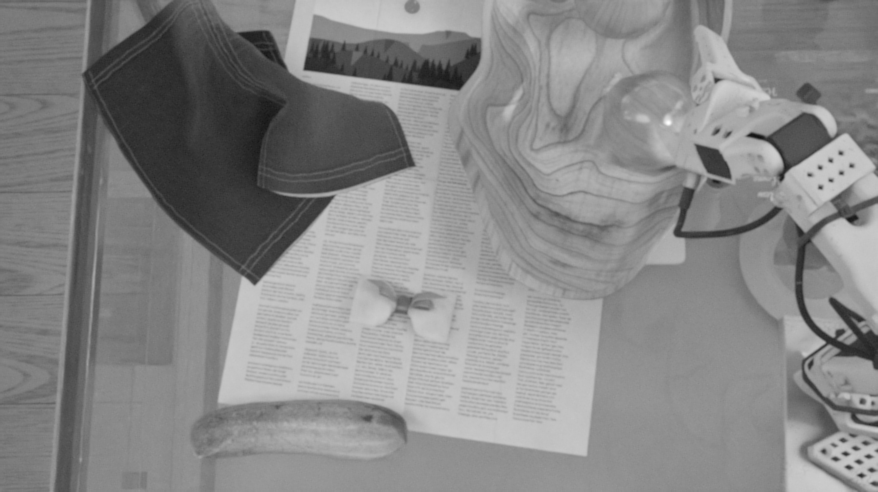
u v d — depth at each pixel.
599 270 0.961
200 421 0.932
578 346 0.979
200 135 1.021
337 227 1.011
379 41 1.061
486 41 1.009
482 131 0.999
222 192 1.016
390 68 1.054
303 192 1.008
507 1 1.027
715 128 0.802
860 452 0.919
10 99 2.108
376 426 0.916
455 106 0.991
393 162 1.024
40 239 2.032
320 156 1.002
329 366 0.976
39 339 1.981
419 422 0.962
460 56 1.056
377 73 1.052
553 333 0.983
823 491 0.928
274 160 0.999
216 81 1.005
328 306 0.991
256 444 0.926
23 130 2.091
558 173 1.010
